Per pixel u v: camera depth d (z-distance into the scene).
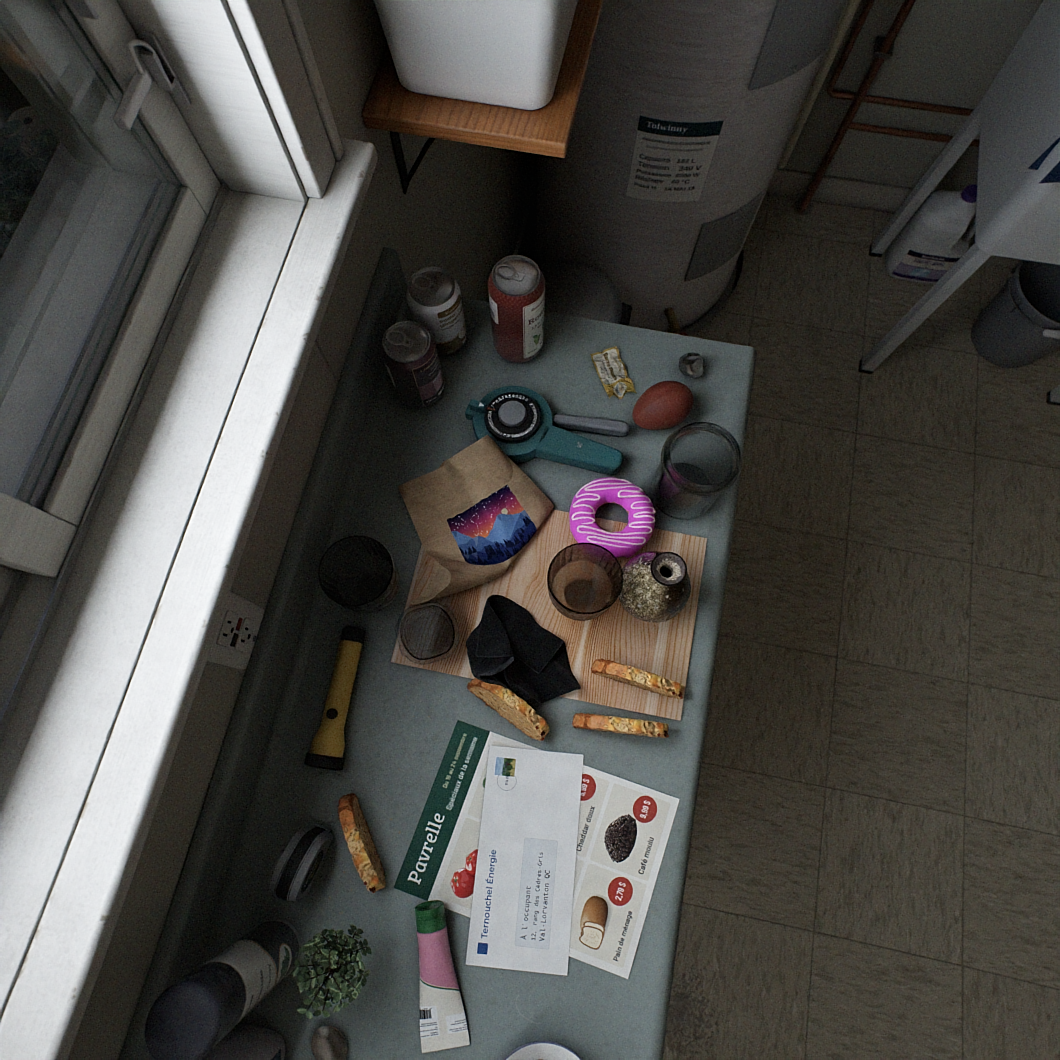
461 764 0.816
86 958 0.496
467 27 0.681
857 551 1.821
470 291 1.519
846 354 1.989
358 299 0.878
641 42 1.172
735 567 1.809
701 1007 1.522
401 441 0.936
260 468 0.606
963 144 1.695
